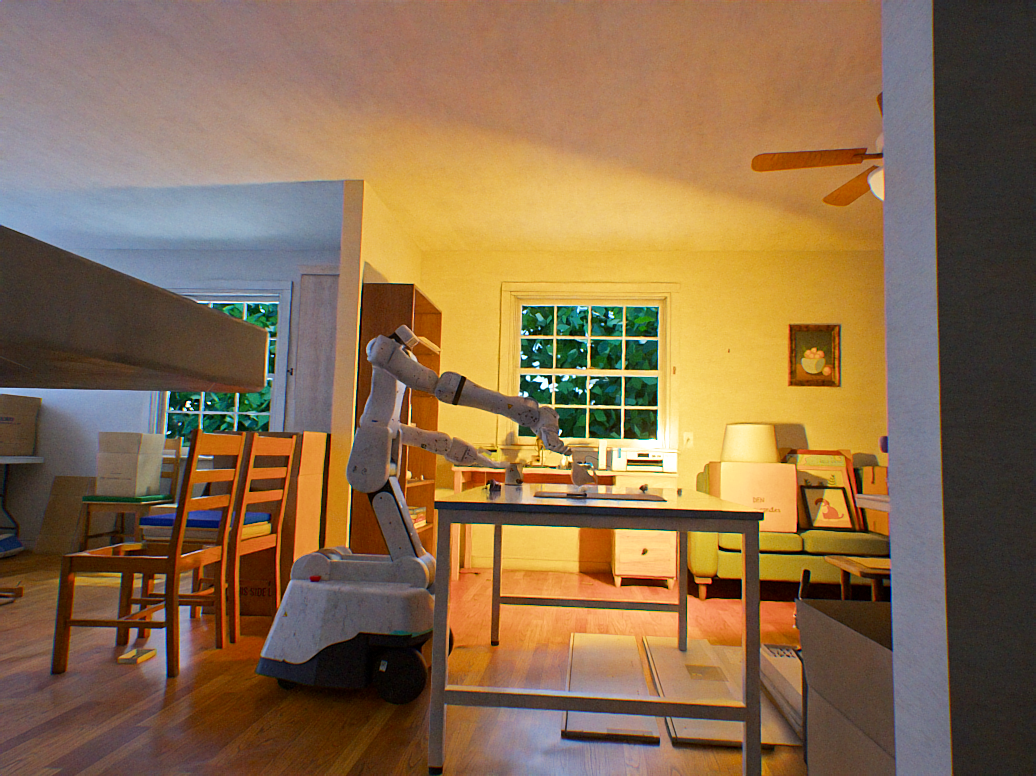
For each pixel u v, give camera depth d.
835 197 3.649
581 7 2.550
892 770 0.869
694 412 5.346
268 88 3.187
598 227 4.966
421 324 4.939
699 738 2.167
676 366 5.372
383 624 2.429
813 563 4.299
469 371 5.527
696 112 3.292
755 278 5.399
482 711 2.389
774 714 2.438
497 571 3.241
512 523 1.960
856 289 5.325
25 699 2.416
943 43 0.711
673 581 4.704
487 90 3.143
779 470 4.437
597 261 5.519
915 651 0.722
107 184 4.431
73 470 5.737
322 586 2.528
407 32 2.730
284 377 5.636
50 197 4.702
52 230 5.430
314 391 4.328
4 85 3.250
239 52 2.907
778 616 3.991
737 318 5.383
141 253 5.861
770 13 2.560
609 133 3.525
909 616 0.736
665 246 5.368
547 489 2.780
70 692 2.490
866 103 3.178
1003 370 0.677
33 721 2.229
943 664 0.666
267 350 0.339
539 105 3.264
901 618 0.754
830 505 4.679
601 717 2.321
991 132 0.699
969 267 0.689
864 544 4.272
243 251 5.785
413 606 2.447
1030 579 0.658
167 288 5.801
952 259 0.691
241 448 3.144
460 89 3.141
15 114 3.532
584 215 4.727
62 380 0.310
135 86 3.212
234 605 3.160
